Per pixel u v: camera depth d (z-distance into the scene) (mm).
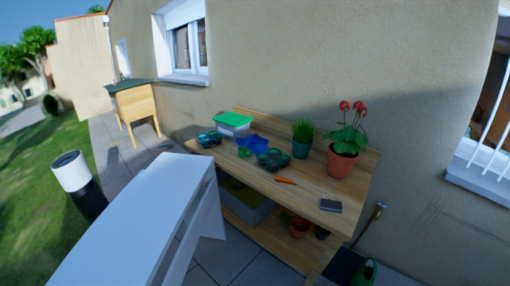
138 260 466
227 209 1468
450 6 369
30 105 11052
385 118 813
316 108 1084
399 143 802
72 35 3349
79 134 3530
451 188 640
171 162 963
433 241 774
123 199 697
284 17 946
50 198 1631
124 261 453
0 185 1611
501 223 417
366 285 886
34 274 785
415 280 923
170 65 2541
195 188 785
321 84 995
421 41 537
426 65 566
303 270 994
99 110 4936
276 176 897
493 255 450
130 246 505
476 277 537
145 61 2659
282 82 1171
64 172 768
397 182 876
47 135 3593
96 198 994
